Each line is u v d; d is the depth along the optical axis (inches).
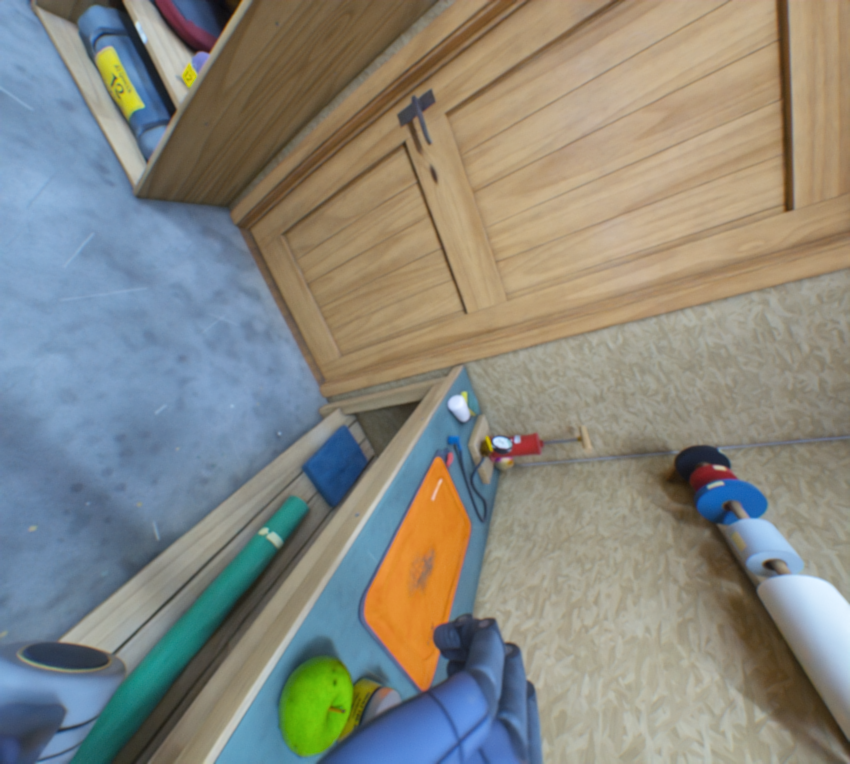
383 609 17.26
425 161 34.94
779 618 16.42
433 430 29.71
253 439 42.98
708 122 24.90
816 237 24.77
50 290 26.59
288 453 41.39
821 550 21.38
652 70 24.78
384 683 16.20
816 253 23.78
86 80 30.95
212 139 31.59
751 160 24.87
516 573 30.52
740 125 24.17
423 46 27.74
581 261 34.23
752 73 22.51
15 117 26.12
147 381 32.58
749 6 20.96
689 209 28.21
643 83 25.41
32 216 26.25
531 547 32.76
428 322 45.67
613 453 40.22
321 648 13.37
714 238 27.82
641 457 38.42
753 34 21.53
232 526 32.27
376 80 30.63
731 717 16.04
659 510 30.49
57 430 25.24
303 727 9.63
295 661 12.12
